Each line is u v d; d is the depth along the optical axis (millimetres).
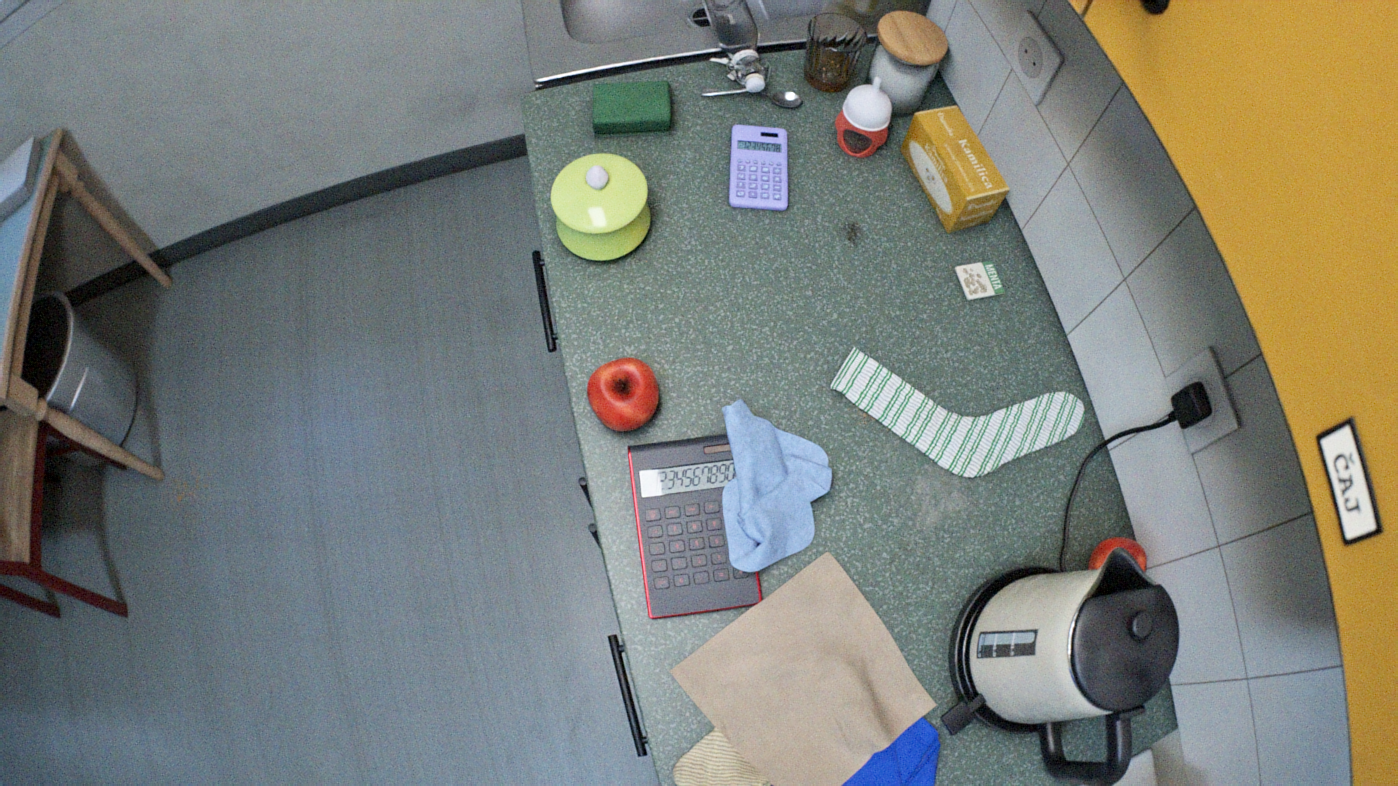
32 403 1045
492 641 1546
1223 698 604
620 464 774
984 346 841
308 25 1301
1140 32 265
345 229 1876
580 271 847
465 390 1738
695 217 878
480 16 1467
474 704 1494
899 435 795
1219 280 560
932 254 879
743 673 706
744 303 843
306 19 1283
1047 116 769
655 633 718
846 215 890
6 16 789
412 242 1868
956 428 799
